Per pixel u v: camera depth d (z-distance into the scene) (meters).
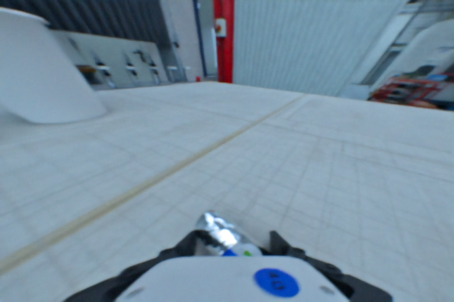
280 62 1.936
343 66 1.672
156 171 0.250
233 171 0.261
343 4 1.345
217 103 0.670
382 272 0.142
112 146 0.311
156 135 0.365
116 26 0.954
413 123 0.564
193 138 0.362
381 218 0.194
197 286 0.054
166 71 1.544
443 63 3.570
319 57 1.711
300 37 1.656
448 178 0.276
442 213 0.206
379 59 8.337
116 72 1.944
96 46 1.675
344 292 0.074
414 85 4.018
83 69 1.296
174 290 0.052
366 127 0.497
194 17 2.369
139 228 0.166
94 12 0.862
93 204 0.189
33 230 0.158
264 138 0.383
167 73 1.559
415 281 0.137
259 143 0.357
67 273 0.129
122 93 0.744
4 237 0.151
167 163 0.271
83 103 0.403
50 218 0.171
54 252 0.142
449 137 0.458
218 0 1.714
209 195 0.212
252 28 1.800
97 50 1.698
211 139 0.362
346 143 0.383
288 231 0.172
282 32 1.696
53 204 0.186
